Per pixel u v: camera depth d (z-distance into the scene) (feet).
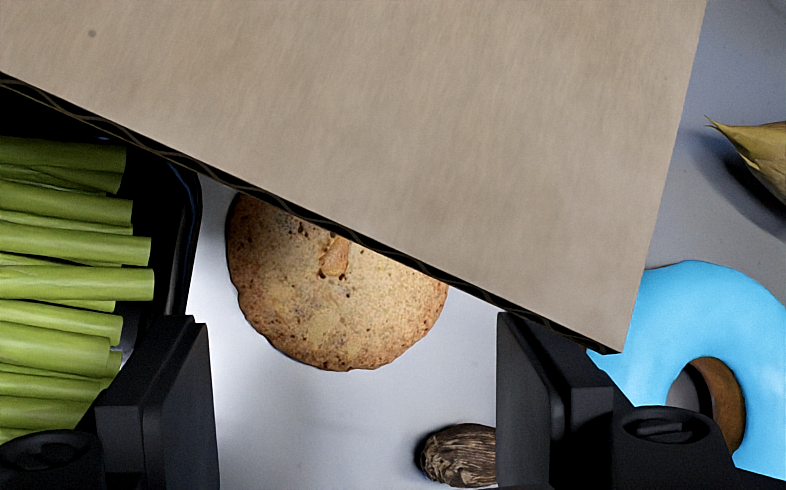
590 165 0.311
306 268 0.787
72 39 0.246
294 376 0.794
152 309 0.723
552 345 0.376
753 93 1.075
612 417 0.319
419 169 0.283
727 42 1.071
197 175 0.736
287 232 0.785
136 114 0.250
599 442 0.332
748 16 1.093
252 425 0.773
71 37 0.246
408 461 0.825
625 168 0.317
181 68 0.257
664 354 0.816
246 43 0.266
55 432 0.315
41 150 0.653
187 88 0.257
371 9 0.285
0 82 0.245
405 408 0.831
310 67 0.273
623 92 0.322
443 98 0.291
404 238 0.278
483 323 0.877
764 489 0.298
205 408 0.427
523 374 0.385
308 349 0.785
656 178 0.323
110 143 0.721
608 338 0.305
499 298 0.291
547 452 0.340
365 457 0.809
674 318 0.825
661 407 0.327
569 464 0.332
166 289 0.710
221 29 0.264
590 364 0.352
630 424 0.323
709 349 0.869
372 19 0.285
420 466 0.828
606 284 0.306
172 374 0.363
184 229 0.722
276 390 0.786
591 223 0.307
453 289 0.870
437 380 0.849
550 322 0.299
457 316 0.867
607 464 0.317
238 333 0.780
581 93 0.314
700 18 0.345
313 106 0.272
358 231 0.272
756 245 1.038
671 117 0.330
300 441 0.787
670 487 0.265
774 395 0.886
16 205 0.670
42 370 0.677
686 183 1.008
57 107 0.251
